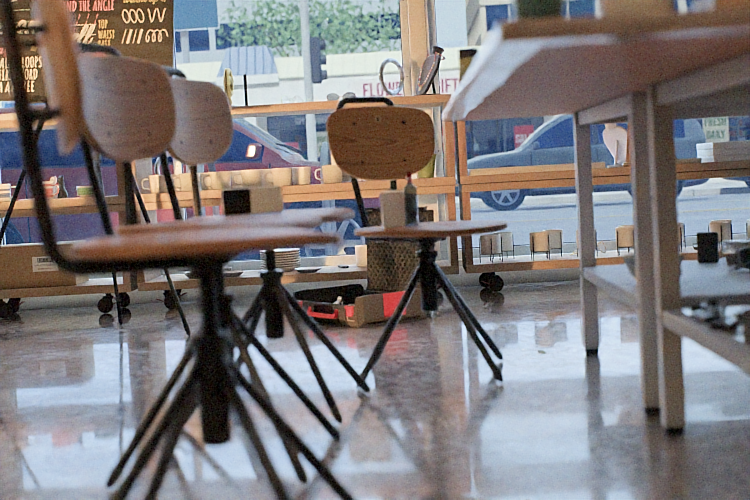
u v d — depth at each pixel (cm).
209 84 328.0
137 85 267.0
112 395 352.0
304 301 505.0
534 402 306.3
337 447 268.2
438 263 592.6
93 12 487.7
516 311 499.2
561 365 359.9
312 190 572.5
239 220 253.0
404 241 355.2
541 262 572.4
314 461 200.9
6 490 246.0
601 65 196.6
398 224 355.9
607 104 319.3
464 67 293.6
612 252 599.7
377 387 340.5
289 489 234.3
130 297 625.0
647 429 268.5
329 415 304.6
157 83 273.2
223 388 185.9
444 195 625.4
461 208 586.7
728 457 239.6
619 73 217.1
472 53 291.4
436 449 260.9
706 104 280.7
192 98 319.9
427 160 376.9
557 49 162.2
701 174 567.9
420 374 358.2
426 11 614.2
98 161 509.3
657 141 258.3
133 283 584.2
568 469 237.5
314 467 201.4
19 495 241.4
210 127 325.6
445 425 284.8
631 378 332.0
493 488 226.6
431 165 578.9
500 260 589.3
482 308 516.7
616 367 351.0
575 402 303.3
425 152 376.9
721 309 255.6
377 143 368.9
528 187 570.4
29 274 584.0
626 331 423.1
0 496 241.4
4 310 586.3
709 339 220.1
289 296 314.9
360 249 595.2
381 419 296.0
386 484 234.0
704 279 320.0
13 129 594.1
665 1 153.3
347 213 310.2
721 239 572.6
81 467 262.8
